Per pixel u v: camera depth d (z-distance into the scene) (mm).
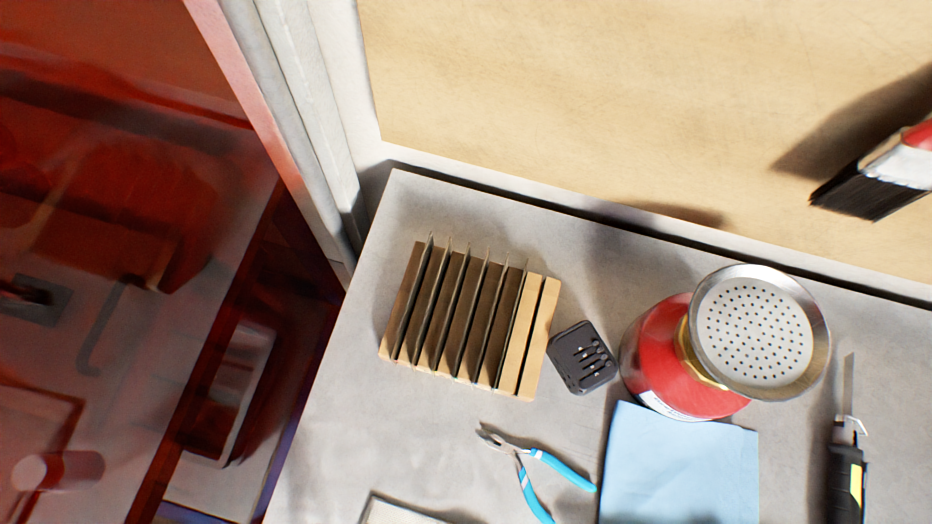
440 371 608
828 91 387
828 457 618
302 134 557
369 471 602
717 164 495
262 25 429
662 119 461
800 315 489
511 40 427
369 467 604
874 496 606
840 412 635
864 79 370
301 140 562
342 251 855
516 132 538
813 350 478
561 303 672
